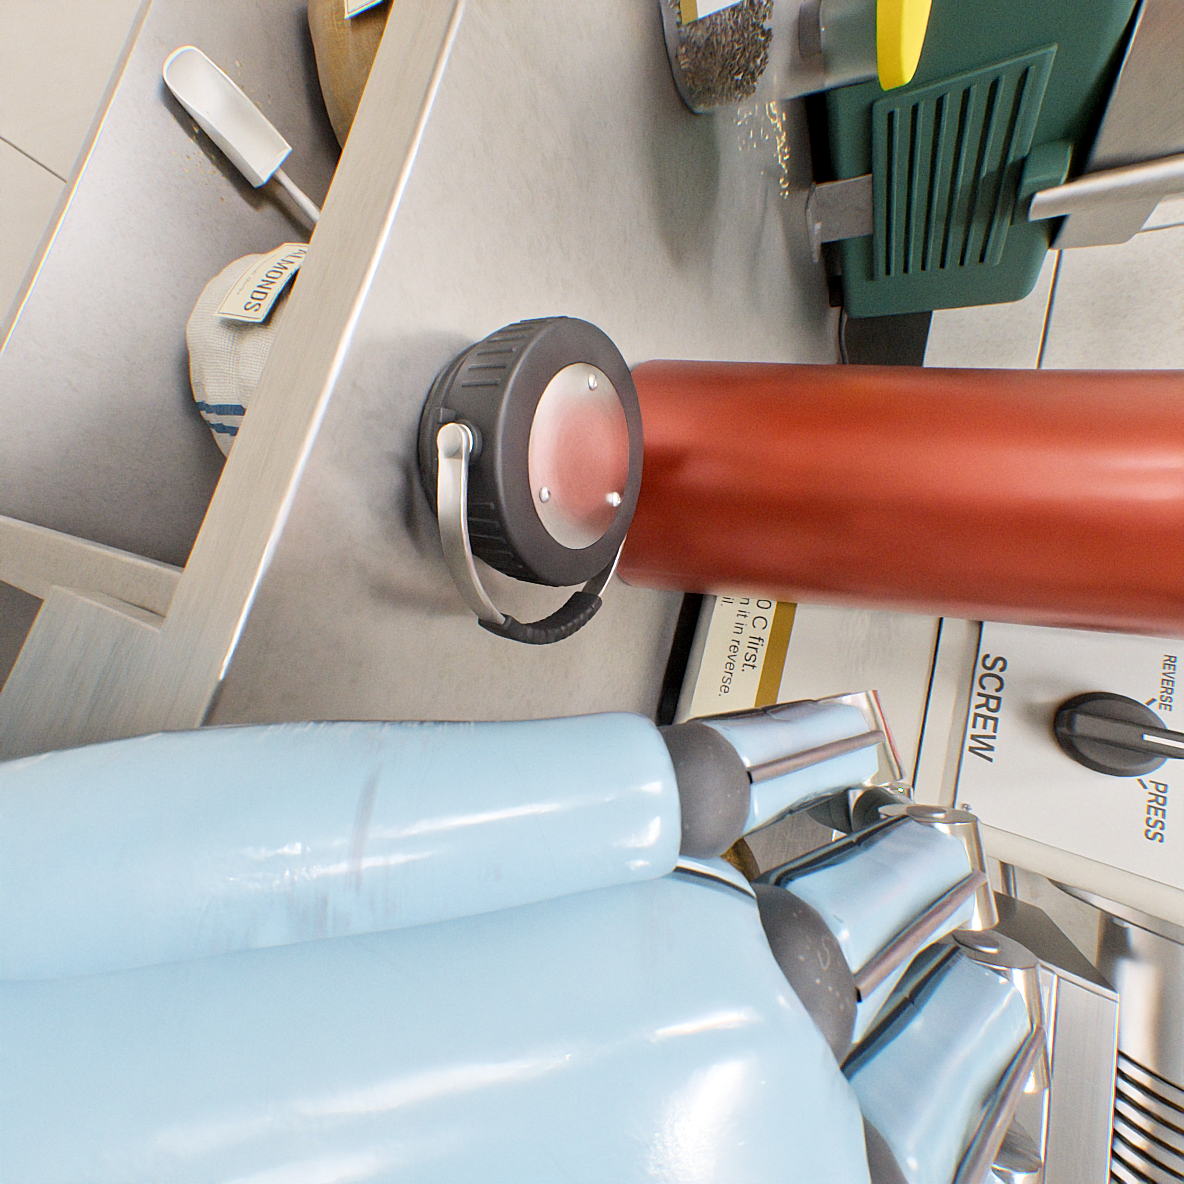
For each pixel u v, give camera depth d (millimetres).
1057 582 180
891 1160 57
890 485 191
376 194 146
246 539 133
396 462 155
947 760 268
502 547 153
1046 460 172
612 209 226
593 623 266
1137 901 230
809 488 203
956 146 415
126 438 552
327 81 623
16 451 493
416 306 153
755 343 411
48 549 311
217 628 129
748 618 330
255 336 481
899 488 190
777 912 59
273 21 613
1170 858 225
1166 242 590
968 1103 71
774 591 239
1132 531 165
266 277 489
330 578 143
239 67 592
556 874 52
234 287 498
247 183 610
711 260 319
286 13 623
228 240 601
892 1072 68
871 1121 61
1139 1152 272
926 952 96
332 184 160
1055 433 173
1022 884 511
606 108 213
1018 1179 85
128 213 532
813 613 315
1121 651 247
